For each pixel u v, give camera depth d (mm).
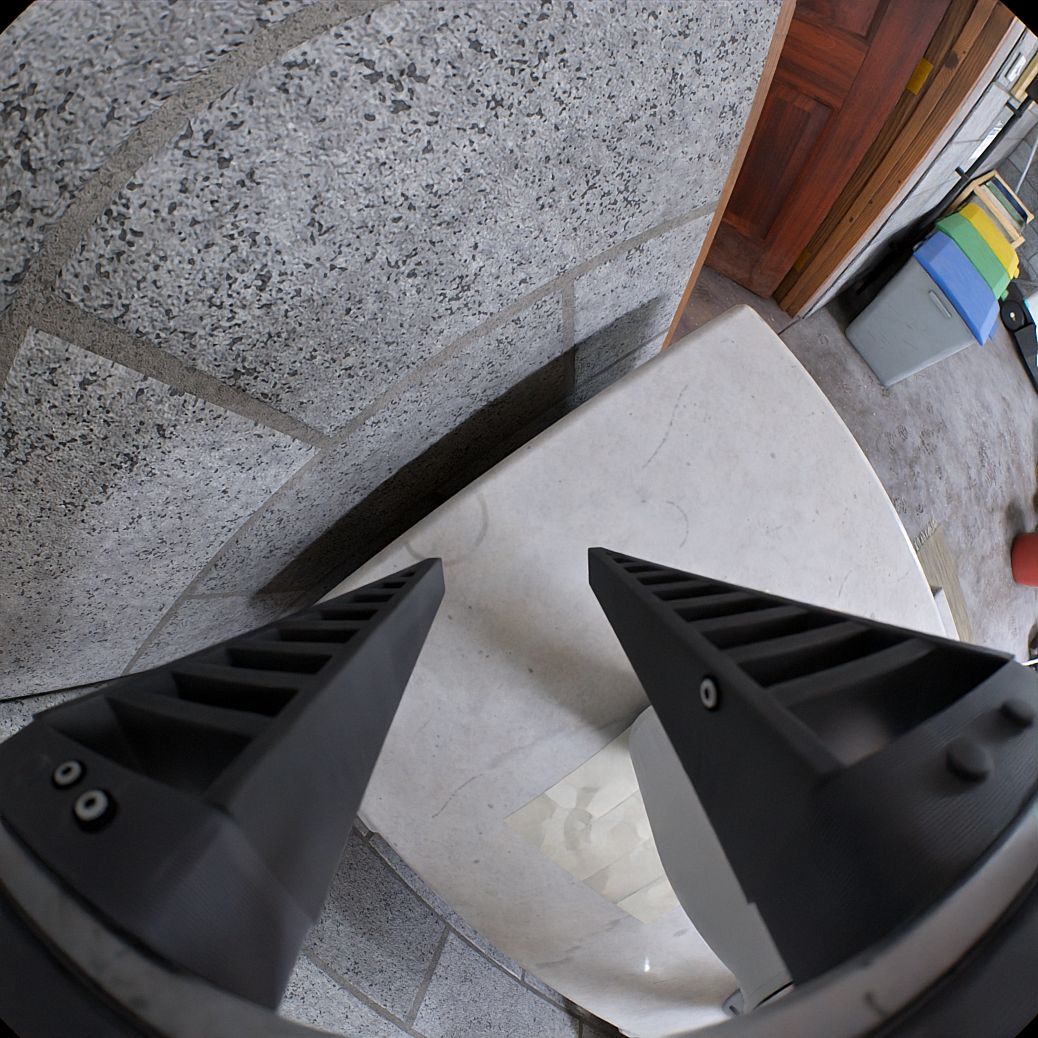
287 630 55
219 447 186
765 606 54
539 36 73
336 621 58
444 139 110
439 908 450
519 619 288
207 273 101
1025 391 831
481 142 119
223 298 116
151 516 180
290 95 60
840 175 490
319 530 371
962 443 928
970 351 925
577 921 254
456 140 113
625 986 232
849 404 1032
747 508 272
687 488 279
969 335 533
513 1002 344
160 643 309
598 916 252
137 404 121
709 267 1141
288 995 165
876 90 216
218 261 101
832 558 257
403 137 100
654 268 302
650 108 127
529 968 251
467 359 282
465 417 367
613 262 263
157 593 243
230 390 162
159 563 219
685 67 100
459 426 376
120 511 155
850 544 255
